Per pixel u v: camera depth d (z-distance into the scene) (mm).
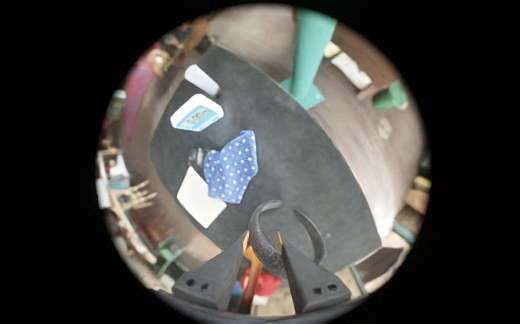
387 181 784
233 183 227
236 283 1412
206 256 1625
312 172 201
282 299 968
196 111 150
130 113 1348
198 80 129
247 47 767
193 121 174
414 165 640
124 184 1629
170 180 284
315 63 366
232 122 209
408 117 560
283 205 226
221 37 758
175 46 562
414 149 608
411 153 633
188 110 135
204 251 1585
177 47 581
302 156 198
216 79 193
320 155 191
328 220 214
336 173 191
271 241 255
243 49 779
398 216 764
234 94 195
